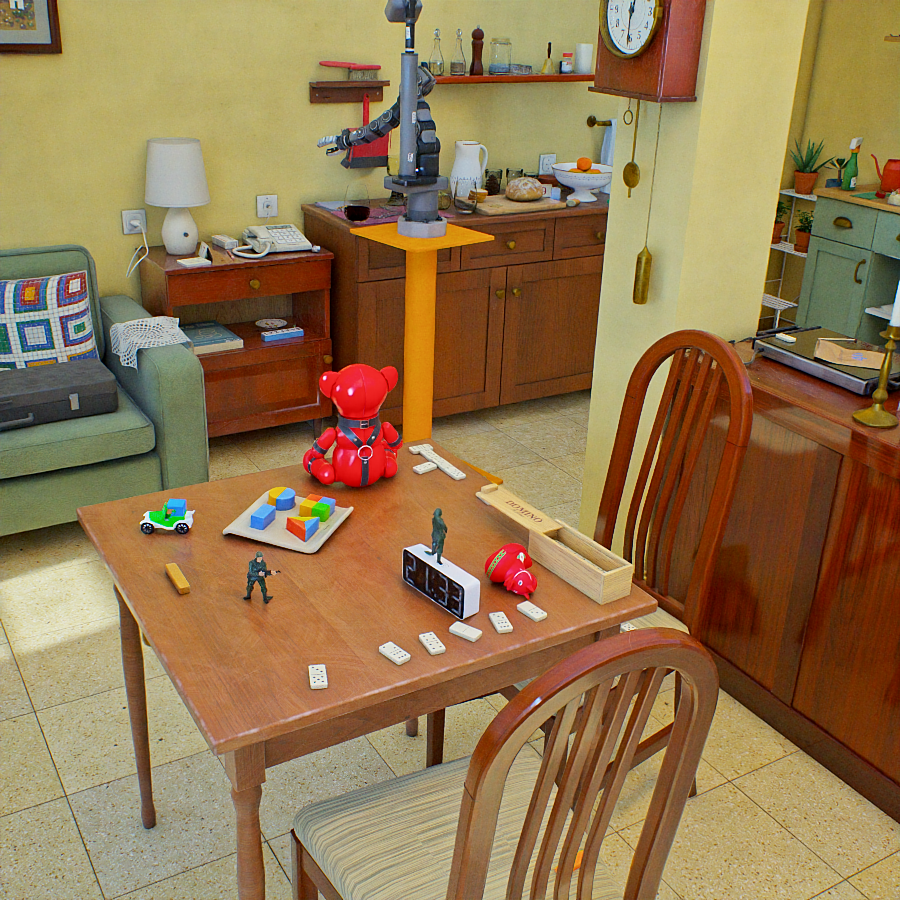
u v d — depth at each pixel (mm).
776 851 2256
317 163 4047
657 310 2735
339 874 1553
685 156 2551
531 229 4078
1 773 2392
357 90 4005
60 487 3133
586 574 1750
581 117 4584
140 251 3749
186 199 3593
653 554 2236
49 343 3331
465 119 4301
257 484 2100
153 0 3543
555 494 3792
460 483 2136
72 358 3374
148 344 3294
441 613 1696
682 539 2811
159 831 2248
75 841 2214
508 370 4272
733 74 2491
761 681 2649
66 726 2547
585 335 4423
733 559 2657
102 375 3186
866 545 2293
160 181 3567
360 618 1675
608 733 1207
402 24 4017
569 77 4243
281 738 1513
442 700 1652
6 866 2146
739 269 2736
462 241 3417
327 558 1844
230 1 3669
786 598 2525
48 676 2723
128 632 2049
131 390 3410
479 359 4188
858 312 4692
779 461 2466
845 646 2395
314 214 3960
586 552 1832
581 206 4203
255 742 1427
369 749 2509
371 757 2483
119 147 3658
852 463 2286
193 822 2275
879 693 2335
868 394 2416
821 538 2389
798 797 2409
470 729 2588
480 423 4375
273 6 3750
